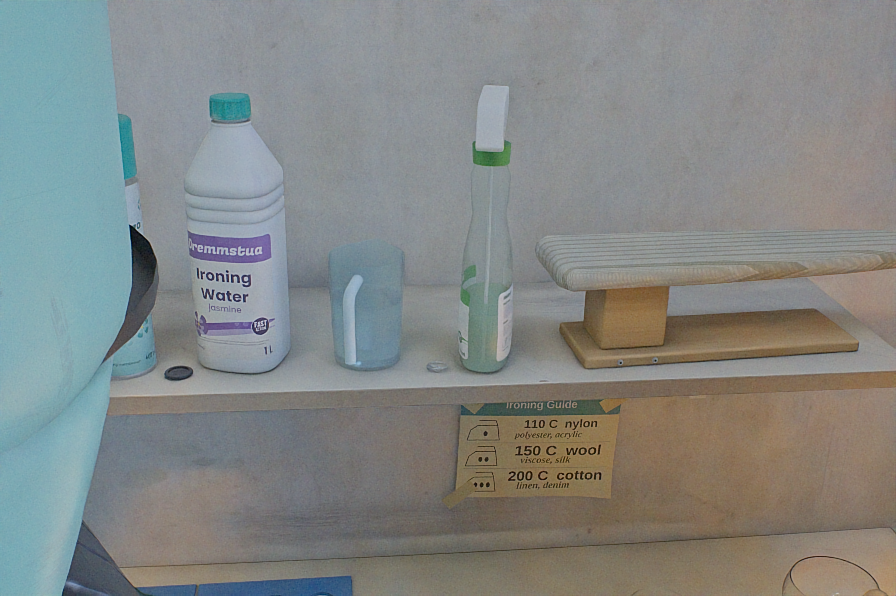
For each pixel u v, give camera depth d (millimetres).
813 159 1130
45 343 134
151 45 1005
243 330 890
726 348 955
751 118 1103
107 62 153
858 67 1094
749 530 1320
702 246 948
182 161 1053
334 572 1219
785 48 1077
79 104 138
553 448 1233
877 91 1107
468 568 1232
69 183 136
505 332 909
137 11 991
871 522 1339
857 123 1119
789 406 1252
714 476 1280
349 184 1082
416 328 1017
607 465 1252
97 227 147
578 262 898
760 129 1109
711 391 927
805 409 1257
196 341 977
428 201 1099
